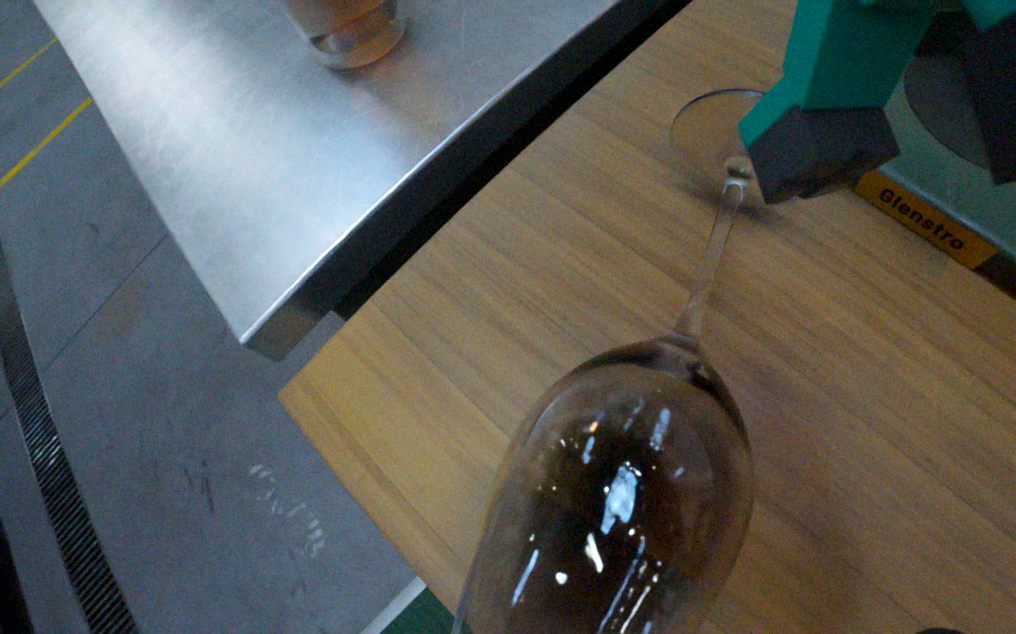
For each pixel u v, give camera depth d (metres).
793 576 0.170
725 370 0.206
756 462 0.189
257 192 0.299
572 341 0.224
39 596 1.098
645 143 0.259
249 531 1.078
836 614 0.161
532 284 0.238
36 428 1.329
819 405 0.193
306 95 0.329
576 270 0.237
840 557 0.168
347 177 0.288
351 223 0.274
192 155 0.331
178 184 0.321
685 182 0.246
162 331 1.363
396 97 0.309
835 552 0.170
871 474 0.178
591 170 0.258
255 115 0.333
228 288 0.273
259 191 0.299
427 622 0.938
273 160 0.308
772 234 0.226
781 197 0.077
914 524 0.167
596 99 0.278
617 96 0.276
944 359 0.188
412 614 0.947
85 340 1.421
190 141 0.339
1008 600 0.149
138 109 0.378
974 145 0.200
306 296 0.275
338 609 0.977
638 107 0.270
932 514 0.166
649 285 0.228
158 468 1.186
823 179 0.074
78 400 1.330
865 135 0.065
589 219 0.247
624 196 0.249
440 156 0.288
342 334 0.247
